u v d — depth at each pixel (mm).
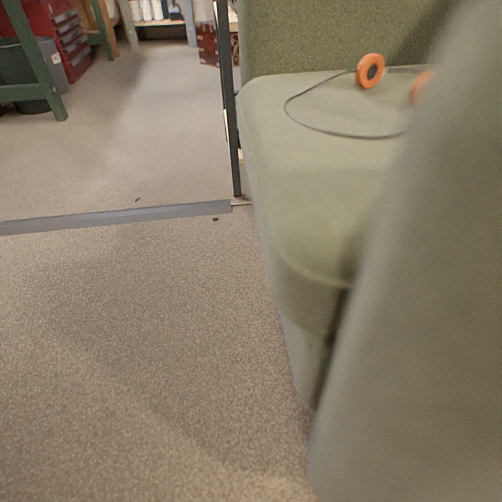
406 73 511
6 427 537
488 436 100
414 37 580
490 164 67
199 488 468
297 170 312
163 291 743
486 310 79
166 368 605
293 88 496
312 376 345
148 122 1495
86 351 636
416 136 90
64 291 752
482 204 71
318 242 244
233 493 463
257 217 379
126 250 850
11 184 1118
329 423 218
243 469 484
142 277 777
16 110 1667
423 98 89
